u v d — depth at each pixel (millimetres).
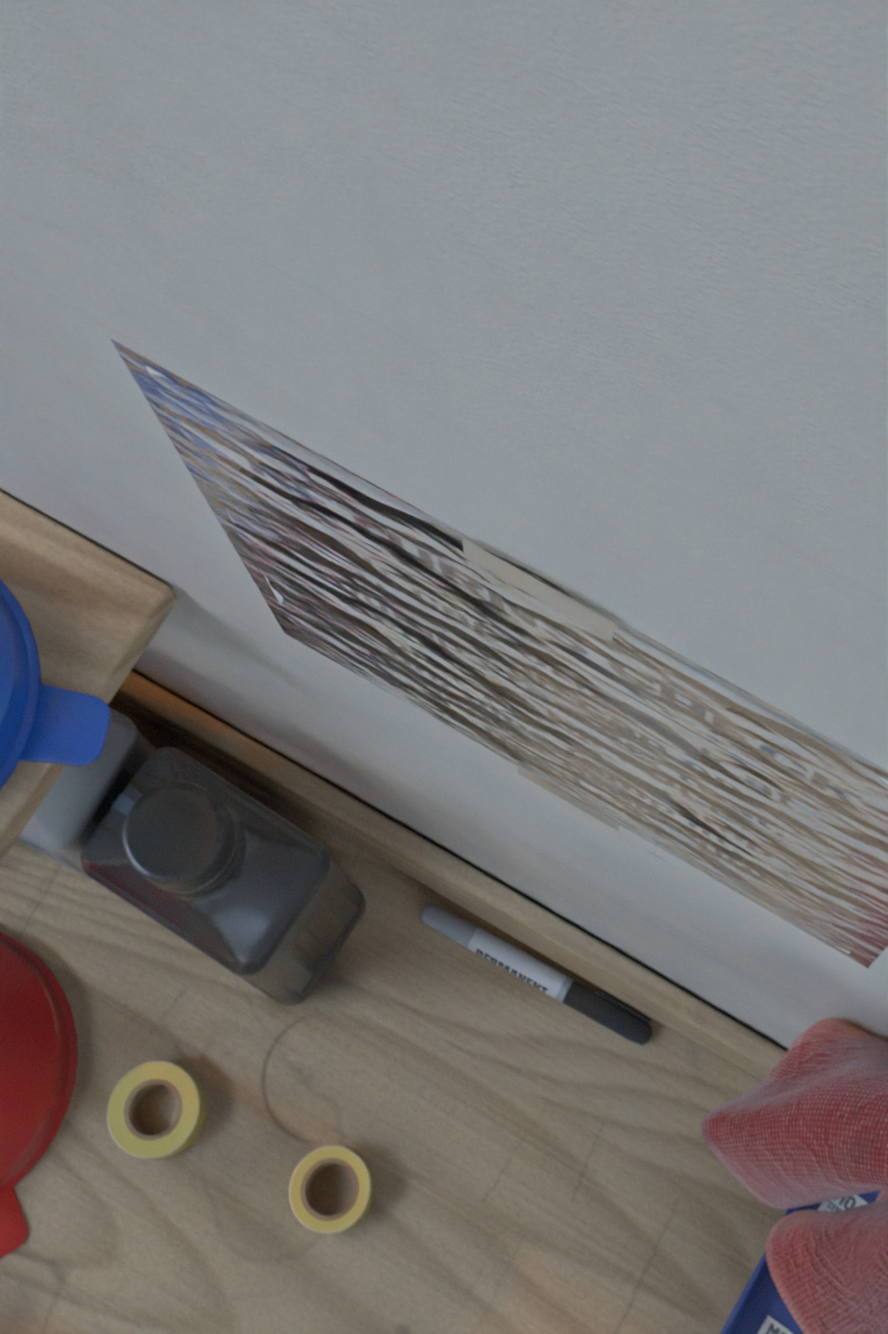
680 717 596
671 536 453
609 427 411
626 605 523
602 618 536
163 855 1048
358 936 1282
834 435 354
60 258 515
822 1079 873
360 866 1295
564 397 410
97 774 1138
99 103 402
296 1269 1227
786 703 525
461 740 843
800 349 330
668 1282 1228
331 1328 1218
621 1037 1268
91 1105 1251
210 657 1018
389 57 315
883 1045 913
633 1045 1266
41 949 1277
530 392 418
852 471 364
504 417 441
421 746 913
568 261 348
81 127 420
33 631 869
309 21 319
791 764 575
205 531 734
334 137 354
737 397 362
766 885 759
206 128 383
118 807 1133
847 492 374
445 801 1031
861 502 375
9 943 1274
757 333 333
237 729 1233
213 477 642
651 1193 1242
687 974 1126
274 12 323
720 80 269
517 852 1057
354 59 323
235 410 558
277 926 1116
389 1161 1245
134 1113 1244
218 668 1038
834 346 322
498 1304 1223
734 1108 895
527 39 287
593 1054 1264
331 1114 1252
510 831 1002
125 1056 1259
